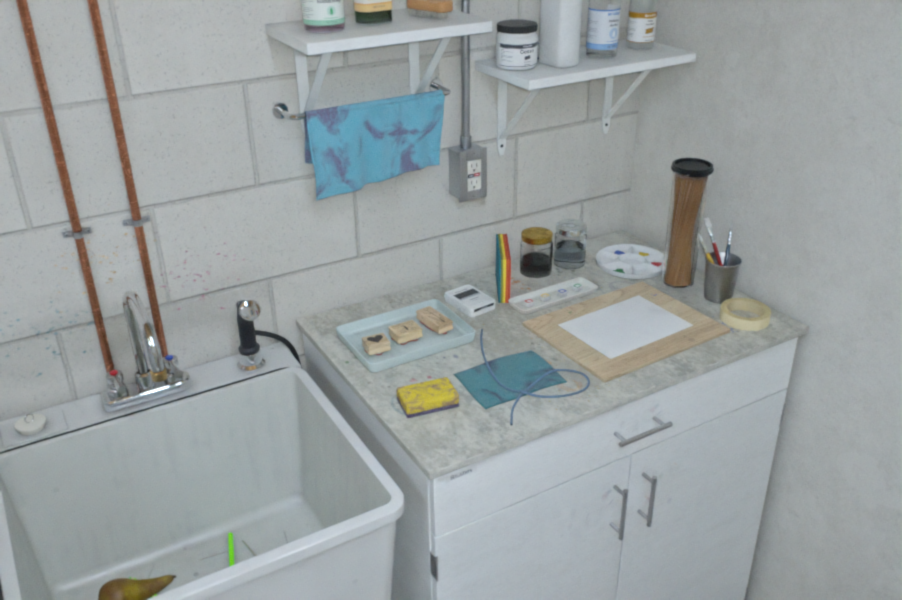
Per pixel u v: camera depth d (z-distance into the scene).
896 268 1.609
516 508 1.560
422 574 1.576
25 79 1.400
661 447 1.717
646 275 1.984
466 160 1.841
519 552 1.617
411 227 1.904
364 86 1.709
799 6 1.649
